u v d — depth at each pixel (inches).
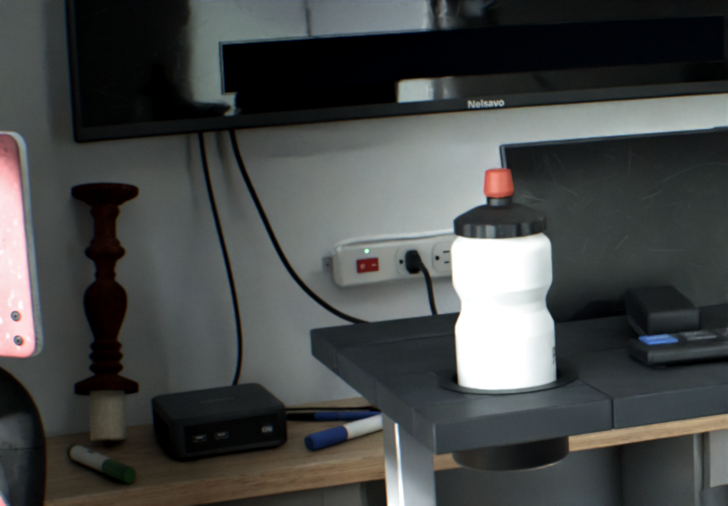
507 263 53.72
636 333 61.53
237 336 84.22
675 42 89.77
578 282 64.08
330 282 87.67
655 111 93.15
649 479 90.90
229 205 84.84
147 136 80.03
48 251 81.62
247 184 83.33
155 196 83.26
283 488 76.32
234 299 83.79
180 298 84.69
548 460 55.23
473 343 54.45
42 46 79.72
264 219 83.81
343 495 78.01
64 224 81.70
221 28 80.44
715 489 49.44
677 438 87.23
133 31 78.78
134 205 82.92
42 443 55.30
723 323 62.76
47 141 80.65
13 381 55.78
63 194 81.42
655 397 53.79
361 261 86.57
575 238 64.17
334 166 86.65
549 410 52.44
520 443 54.66
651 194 65.47
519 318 54.37
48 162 80.85
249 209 85.29
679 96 90.73
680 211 65.87
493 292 53.89
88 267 82.55
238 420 77.84
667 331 59.18
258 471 75.78
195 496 74.74
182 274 84.51
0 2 78.53
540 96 87.56
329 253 87.37
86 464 76.38
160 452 78.70
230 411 77.88
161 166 83.12
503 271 53.75
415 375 56.45
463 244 54.14
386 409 55.35
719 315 64.04
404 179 88.25
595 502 93.77
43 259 81.59
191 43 79.99
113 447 79.60
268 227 83.94
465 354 54.77
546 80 87.50
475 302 54.32
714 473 85.51
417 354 59.23
